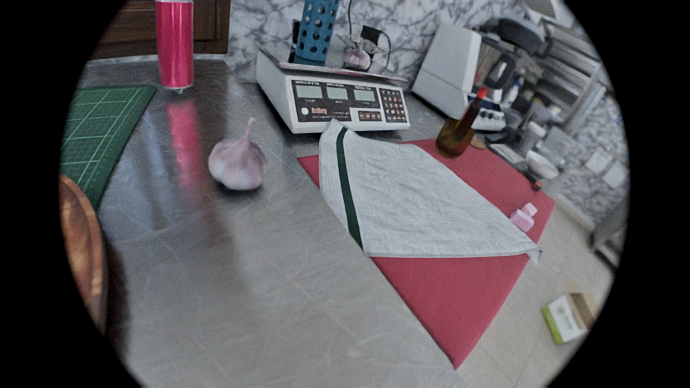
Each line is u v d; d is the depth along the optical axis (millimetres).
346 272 181
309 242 193
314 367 123
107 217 149
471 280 284
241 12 466
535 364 952
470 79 760
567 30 1007
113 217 151
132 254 137
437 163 484
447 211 382
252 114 332
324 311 152
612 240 1738
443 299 252
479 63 770
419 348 147
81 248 113
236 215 192
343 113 466
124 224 151
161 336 109
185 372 100
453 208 393
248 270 159
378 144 502
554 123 1515
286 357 124
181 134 253
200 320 124
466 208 406
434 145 593
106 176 172
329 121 446
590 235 2276
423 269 279
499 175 575
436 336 216
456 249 320
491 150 718
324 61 474
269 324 136
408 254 291
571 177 2459
